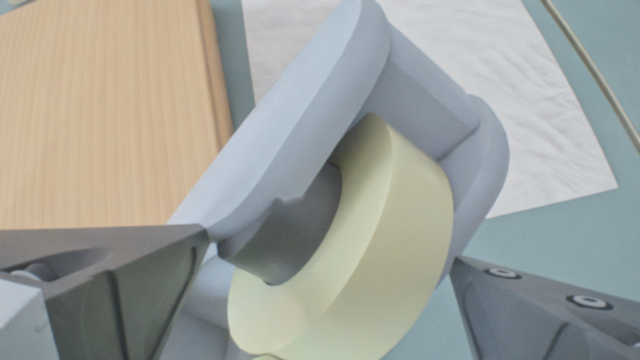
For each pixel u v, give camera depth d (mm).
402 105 98
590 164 298
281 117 86
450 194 87
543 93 327
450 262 98
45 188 243
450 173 103
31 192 242
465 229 97
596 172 295
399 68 92
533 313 59
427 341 259
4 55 298
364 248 70
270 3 391
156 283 67
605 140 307
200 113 255
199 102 259
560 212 286
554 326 52
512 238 282
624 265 265
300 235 83
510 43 351
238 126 336
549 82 331
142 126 255
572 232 279
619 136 307
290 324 77
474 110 102
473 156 99
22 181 246
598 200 287
